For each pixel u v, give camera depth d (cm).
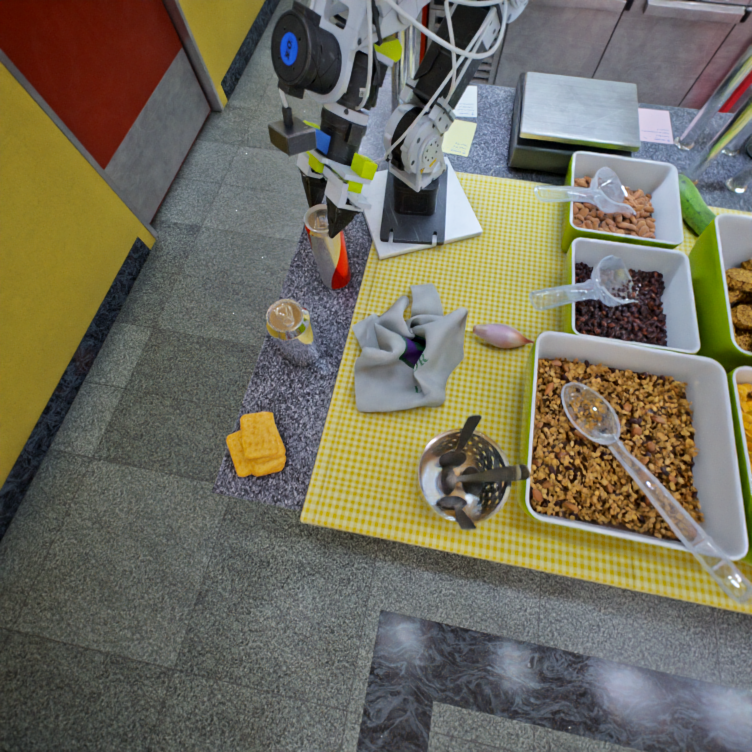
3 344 126.9
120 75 158.1
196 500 141.8
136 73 165.5
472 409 61.4
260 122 216.3
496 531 54.7
